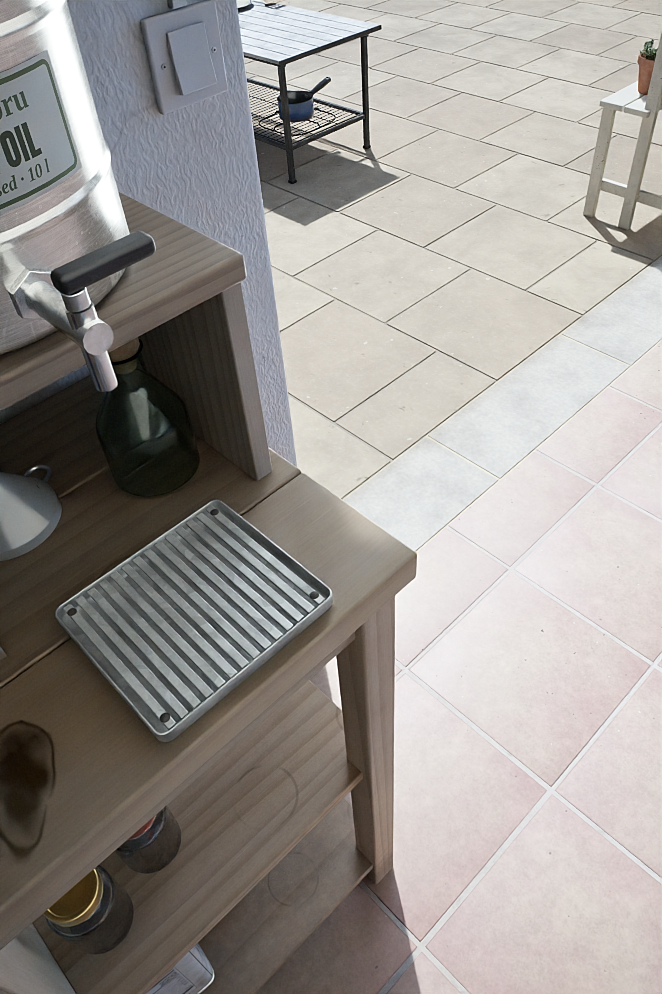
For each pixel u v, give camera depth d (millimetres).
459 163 3174
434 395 2122
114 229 490
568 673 1497
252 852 864
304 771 927
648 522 1750
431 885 1244
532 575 1669
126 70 694
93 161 454
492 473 1896
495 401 2086
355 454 1977
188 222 831
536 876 1242
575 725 1420
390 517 1816
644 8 4601
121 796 496
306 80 4038
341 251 2721
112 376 431
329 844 1197
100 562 638
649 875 1229
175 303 506
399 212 2898
